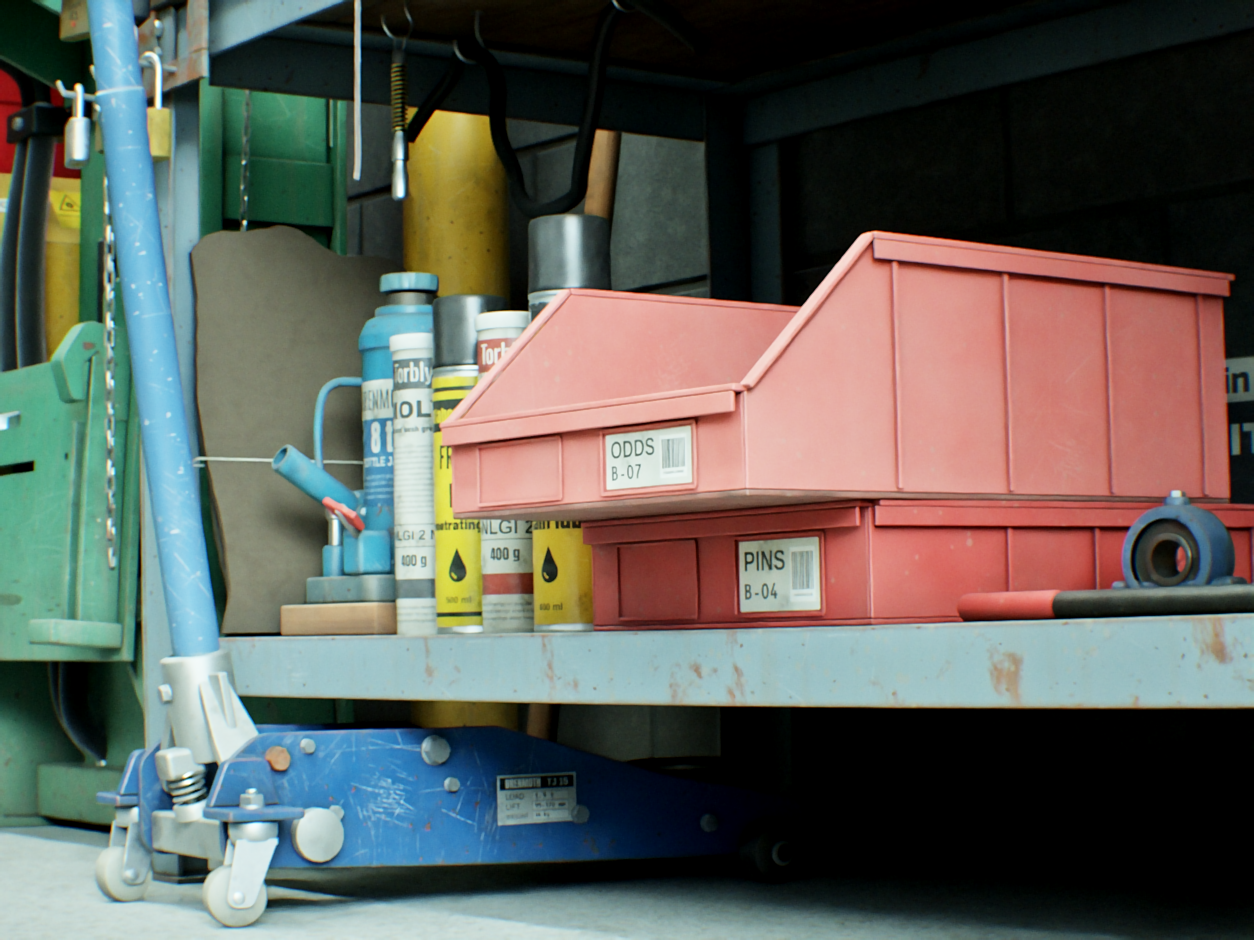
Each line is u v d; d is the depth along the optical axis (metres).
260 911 1.950
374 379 2.304
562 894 2.181
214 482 2.345
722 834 2.233
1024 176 2.529
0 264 2.977
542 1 2.386
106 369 2.376
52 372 2.535
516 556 2.026
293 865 2.011
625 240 3.044
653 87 2.743
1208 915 1.857
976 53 2.531
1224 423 1.845
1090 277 1.752
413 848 2.070
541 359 1.855
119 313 2.717
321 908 2.089
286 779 2.013
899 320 1.647
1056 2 2.382
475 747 2.107
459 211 2.906
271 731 2.188
